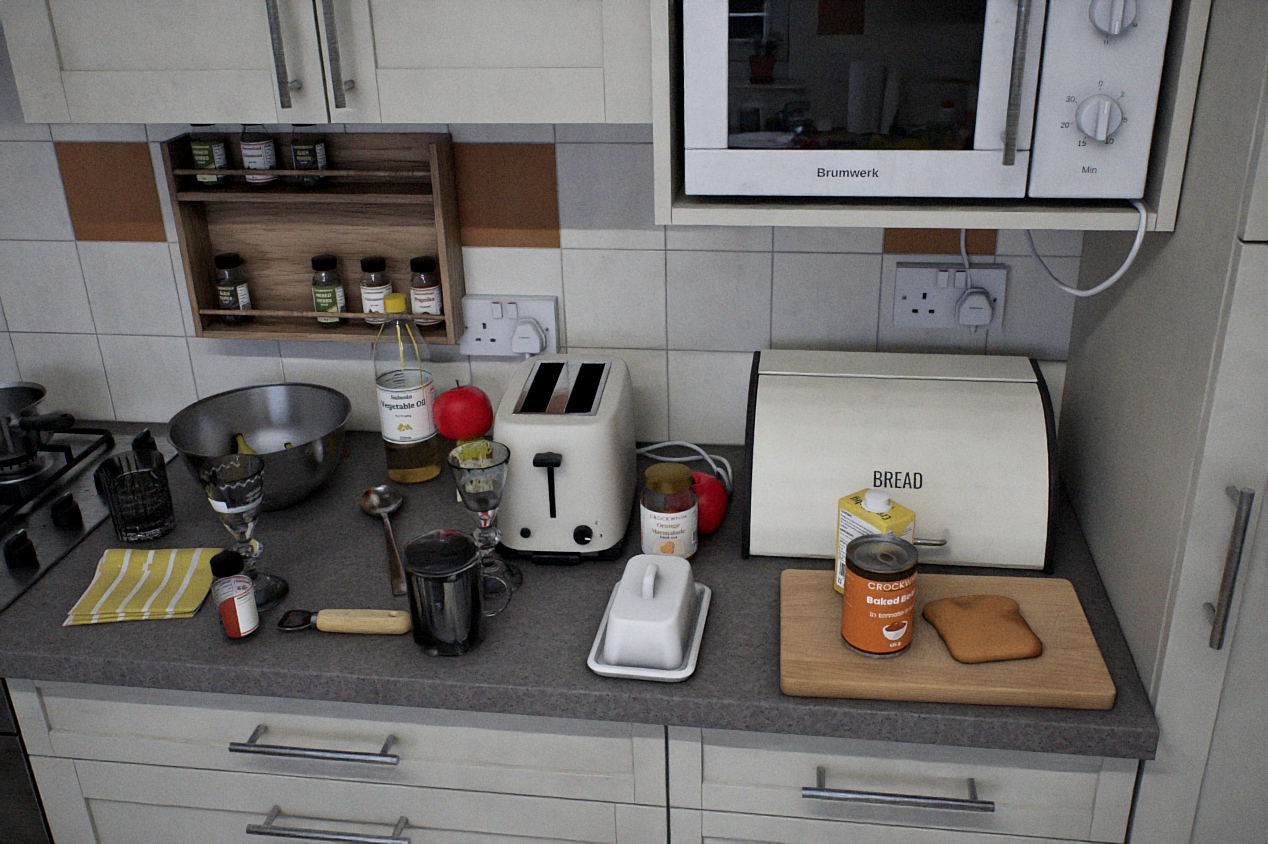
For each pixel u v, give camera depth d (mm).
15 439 1704
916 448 1463
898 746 1272
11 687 1420
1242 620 1161
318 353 1833
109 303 1849
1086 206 1214
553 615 1390
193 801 1455
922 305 1637
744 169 1220
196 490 1705
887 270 1652
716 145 1214
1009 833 1298
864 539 1280
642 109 1290
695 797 1340
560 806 1374
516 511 1462
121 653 1342
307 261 1766
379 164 1688
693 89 1194
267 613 1409
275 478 1569
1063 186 1182
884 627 1243
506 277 1737
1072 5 1113
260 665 1315
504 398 1502
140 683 1341
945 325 1644
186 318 1840
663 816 1358
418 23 1294
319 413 1744
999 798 1290
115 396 1918
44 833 1514
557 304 1739
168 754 1429
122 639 1368
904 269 1619
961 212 1209
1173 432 1174
